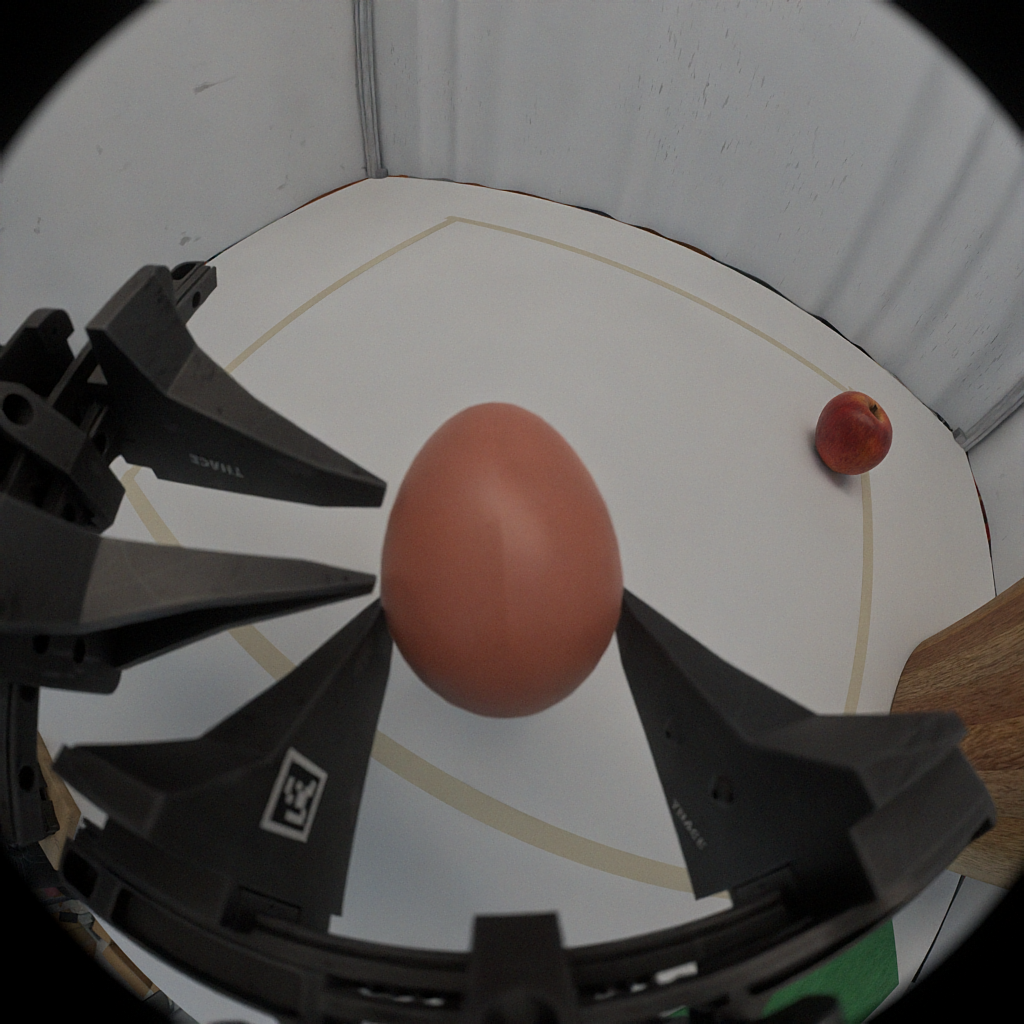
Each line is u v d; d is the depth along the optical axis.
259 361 0.262
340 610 0.180
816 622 0.194
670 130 0.310
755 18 0.123
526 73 0.304
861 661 0.180
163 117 0.158
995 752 0.058
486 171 0.467
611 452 0.240
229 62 0.163
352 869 0.116
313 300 0.304
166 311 0.054
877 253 0.277
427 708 0.162
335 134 0.407
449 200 0.447
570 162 0.405
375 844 0.125
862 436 0.207
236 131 0.260
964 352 0.259
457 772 0.149
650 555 0.209
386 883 0.115
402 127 0.438
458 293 0.314
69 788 0.082
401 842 0.128
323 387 0.250
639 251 0.399
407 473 0.084
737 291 0.384
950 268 0.206
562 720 0.164
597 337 0.297
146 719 0.129
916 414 0.335
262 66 0.205
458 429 0.081
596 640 0.072
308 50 0.236
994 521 0.250
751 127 0.253
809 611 0.197
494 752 0.155
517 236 0.387
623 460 0.238
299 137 0.358
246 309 0.300
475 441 0.076
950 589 0.211
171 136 0.189
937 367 0.307
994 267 0.153
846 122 0.174
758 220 0.351
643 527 0.217
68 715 0.109
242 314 0.296
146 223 0.247
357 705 0.070
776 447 0.260
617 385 0.271
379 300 0.305
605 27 0.210
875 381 0.347
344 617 0.179
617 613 0.079
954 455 0.314
